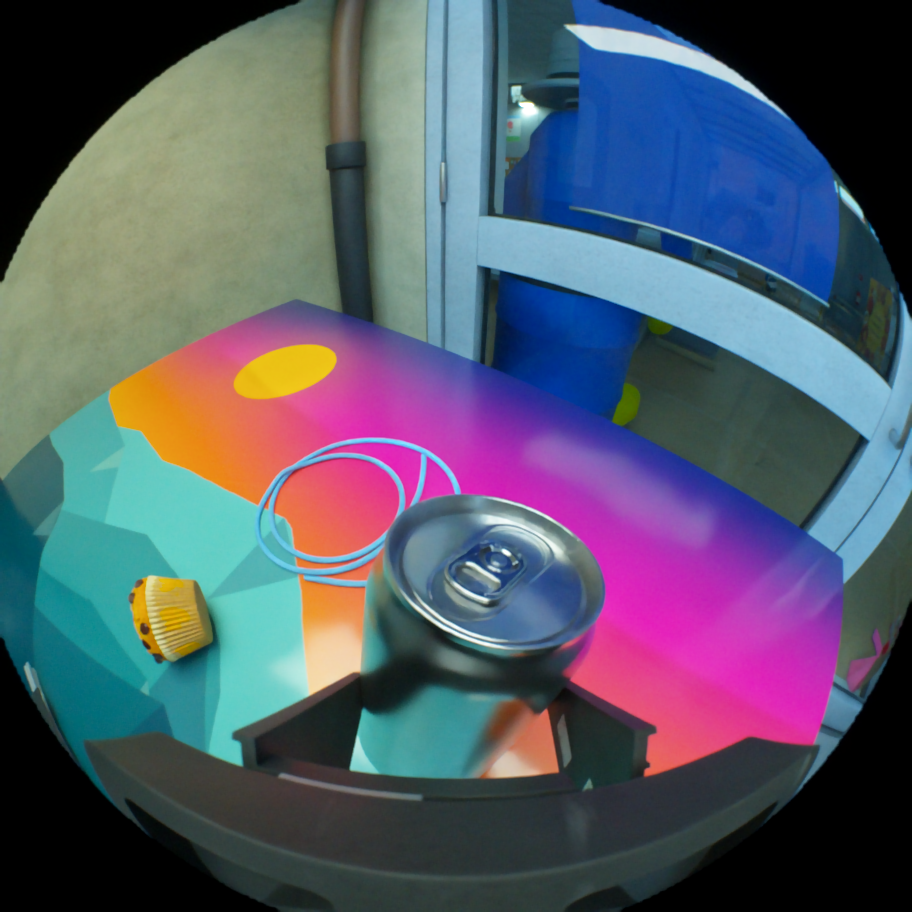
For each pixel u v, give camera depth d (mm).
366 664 94
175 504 327
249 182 718
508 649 67
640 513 330
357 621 253
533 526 117
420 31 426
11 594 180
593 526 320
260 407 455
